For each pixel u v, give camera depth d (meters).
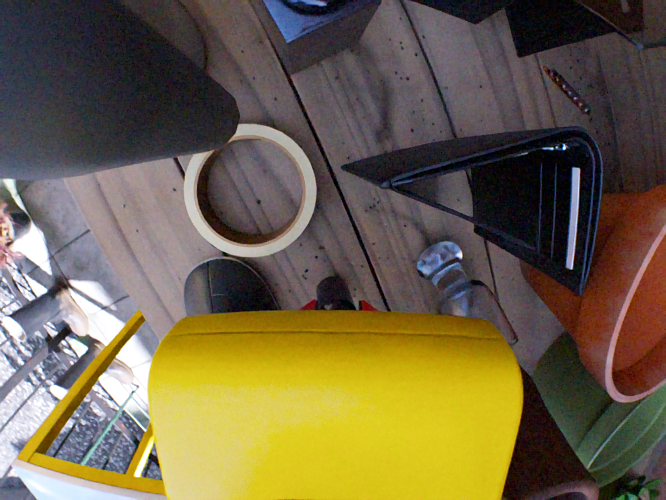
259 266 0.251
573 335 0.189
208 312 0.213
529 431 0.160
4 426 0.730
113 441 1.473
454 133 0.229
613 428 0.185
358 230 0.248
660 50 0.142
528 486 0.128
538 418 0.170
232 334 0.050
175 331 0.053
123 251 0.239
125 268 0.244
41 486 0.349
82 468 0.377
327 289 0.234
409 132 0.224
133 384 1.335
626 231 0.136
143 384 1.337
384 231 0.248
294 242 0.247
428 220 0.248
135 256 0.241
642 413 0.242
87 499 0.356
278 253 0.249
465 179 0.238
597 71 0.210
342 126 0.220
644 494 0.323
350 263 0.256
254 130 0.194
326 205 0.239
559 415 0.256
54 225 1.063
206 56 0.197
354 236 0.248
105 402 1.372
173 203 0.230
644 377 0.169
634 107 0.195
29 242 1.074
